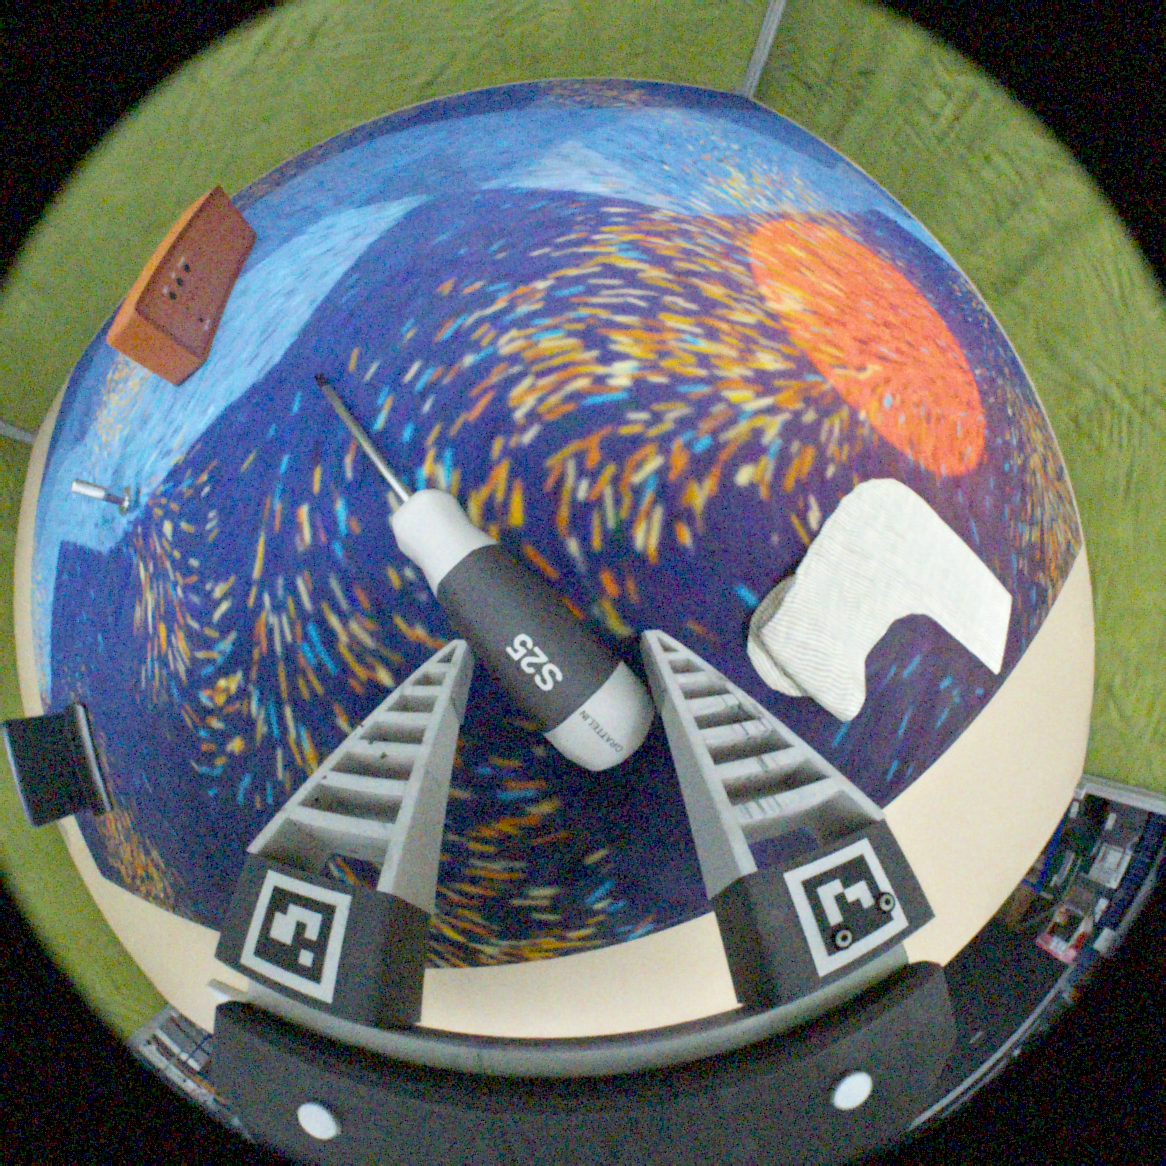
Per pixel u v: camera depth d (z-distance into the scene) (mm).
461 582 93
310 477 123
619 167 148
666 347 132
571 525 124
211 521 120
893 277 149
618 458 127
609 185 145
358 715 116
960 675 124
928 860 115
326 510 122
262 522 121
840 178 169
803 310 138
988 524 132
